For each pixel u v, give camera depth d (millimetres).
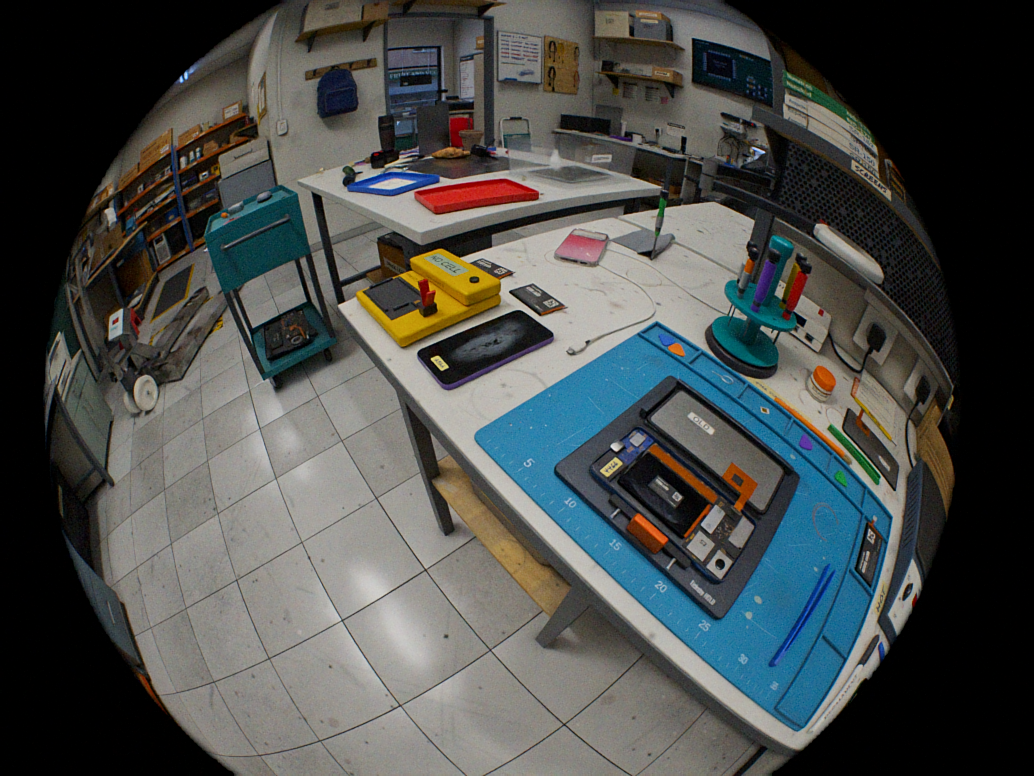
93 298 1570
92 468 860
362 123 2128
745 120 2031
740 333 421
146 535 903
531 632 860
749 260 341
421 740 625
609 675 759
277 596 875
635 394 370
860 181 242
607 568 248
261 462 1218
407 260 1381
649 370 397
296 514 1082
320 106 1718
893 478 266
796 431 332
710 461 293
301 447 1275
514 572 685
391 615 882
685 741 565
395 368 402
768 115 266
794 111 234
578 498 290
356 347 1685
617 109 3054
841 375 409
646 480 284
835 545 230
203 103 2122
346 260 2409
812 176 372
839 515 251
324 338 1547
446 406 363
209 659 652
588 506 285
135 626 580
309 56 1396
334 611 871
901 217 187
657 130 2844
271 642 765
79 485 764
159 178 2244
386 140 1406
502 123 2859
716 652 191
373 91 1971
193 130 2193
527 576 679
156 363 1551
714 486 276
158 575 803
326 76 1572
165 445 1236
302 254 1183
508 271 550
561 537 270
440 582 960
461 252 1448
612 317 473
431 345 416
